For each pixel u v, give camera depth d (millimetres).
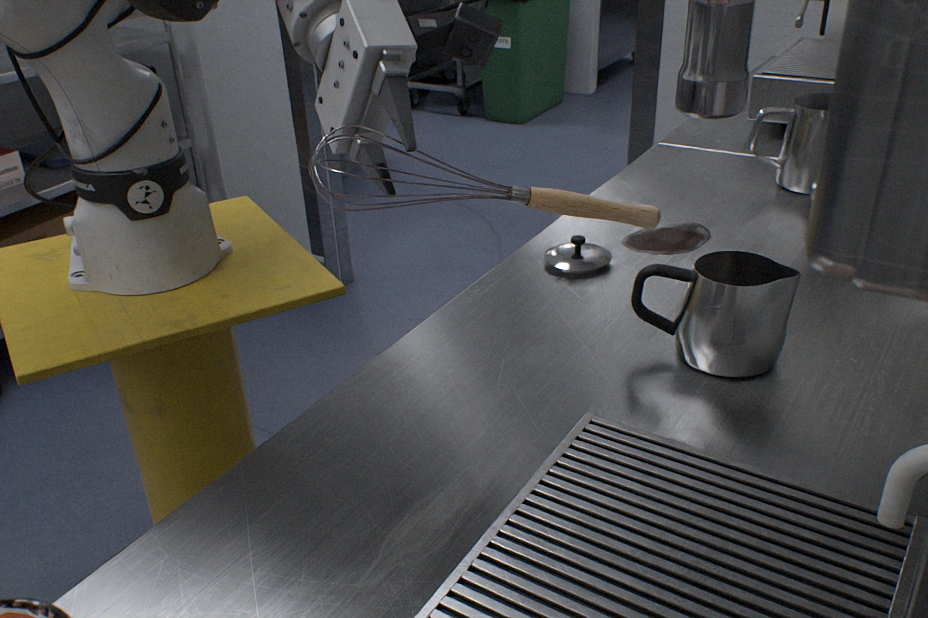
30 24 816
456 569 558
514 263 1026
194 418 1073
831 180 202
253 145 2798
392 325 2714
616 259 1023
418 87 4683
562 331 883
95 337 906
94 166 931
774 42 1816
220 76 2744
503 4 4214
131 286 983
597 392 786
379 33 667
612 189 1217
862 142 194
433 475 694
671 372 809
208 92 2805
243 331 2721
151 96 923
